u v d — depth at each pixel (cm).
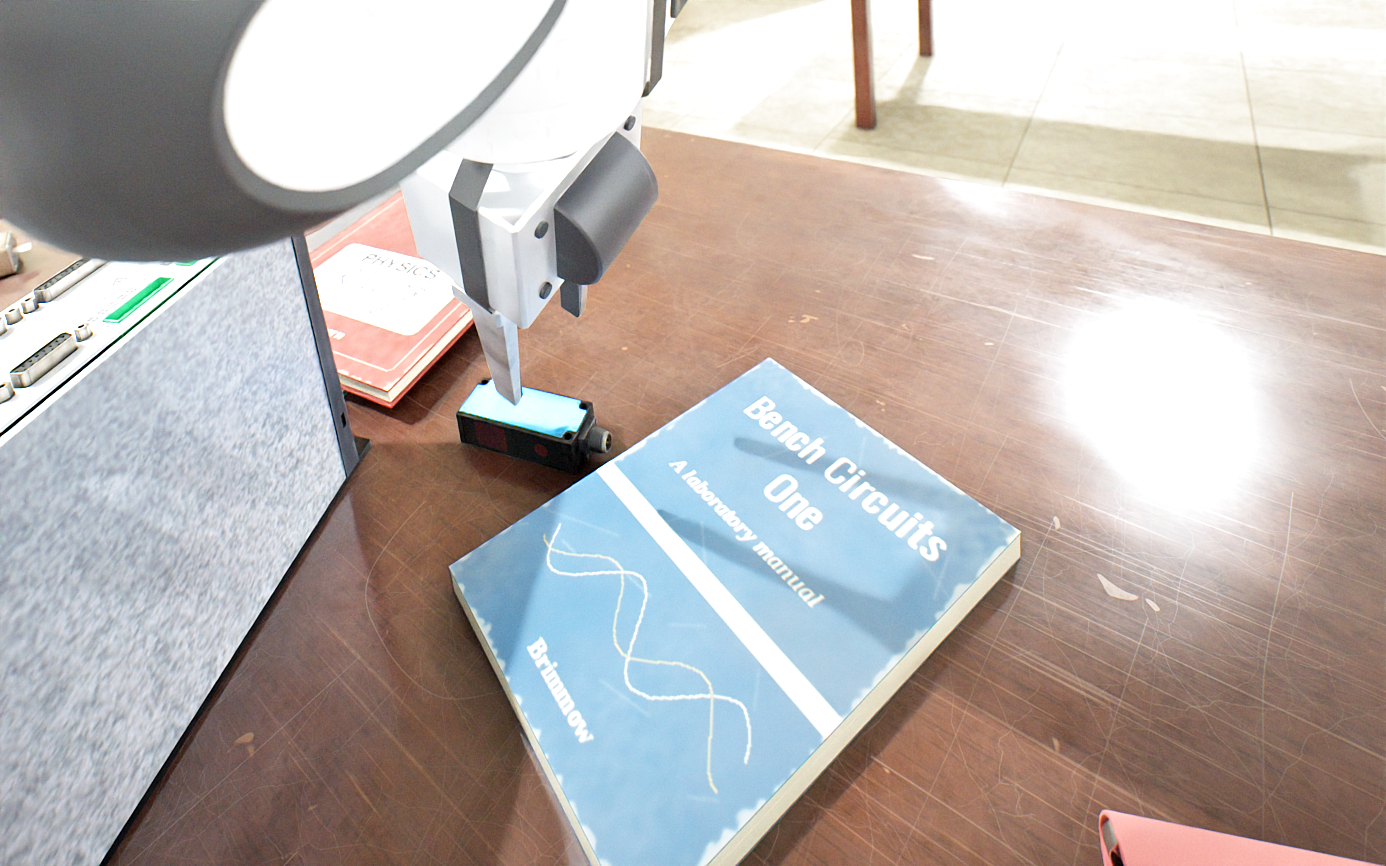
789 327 50.4
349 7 10.3
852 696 28.1
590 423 42.3
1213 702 27.5
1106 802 25.3
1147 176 223.0
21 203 9.5
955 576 31.8
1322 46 295.9
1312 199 201.0
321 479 40.6
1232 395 40.3
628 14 20.2
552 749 27.8
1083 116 266.3
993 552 32.5
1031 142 253.1
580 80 20.2
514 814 27.2
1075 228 56.6
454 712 30.7
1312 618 29.7
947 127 272.7
